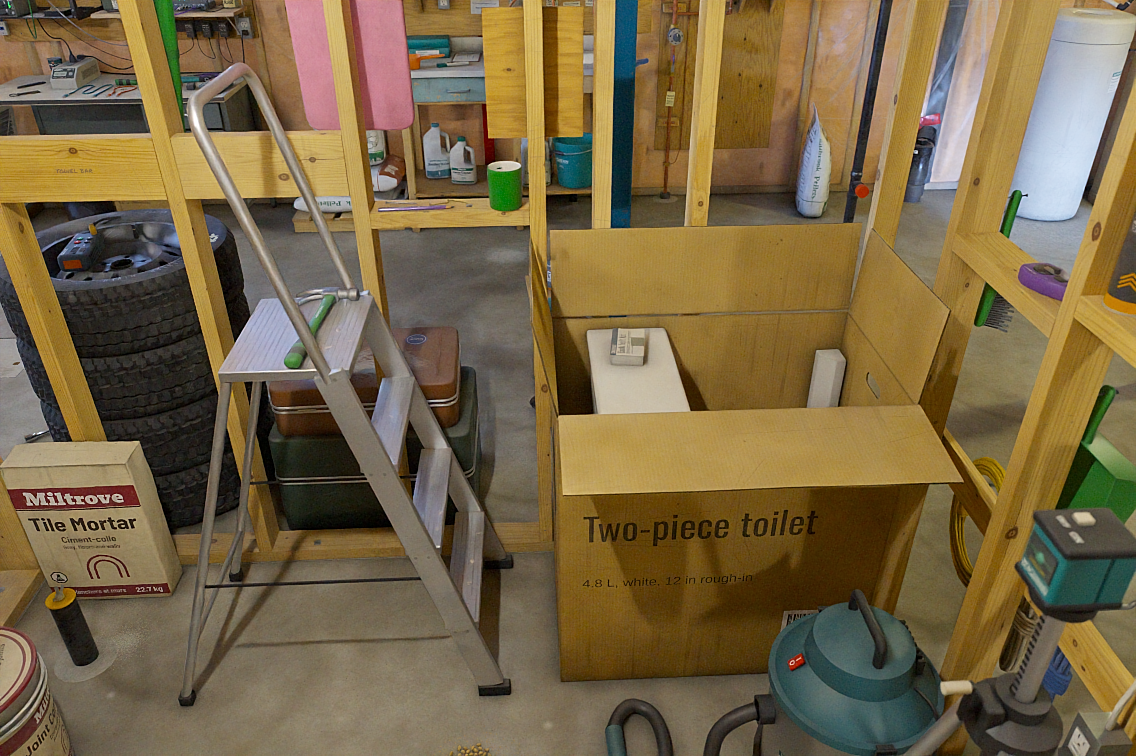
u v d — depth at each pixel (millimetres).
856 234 2020
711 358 2165
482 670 2048
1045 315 1394
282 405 2384
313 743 1977
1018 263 1554
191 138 1847
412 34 4619
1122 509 1406
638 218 4848
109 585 2335
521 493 2752
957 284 1742
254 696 2089
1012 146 1597
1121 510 1407
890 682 1564
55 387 2151
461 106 4865
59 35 4535
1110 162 1228
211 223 2562
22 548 2365
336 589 2394
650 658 2088
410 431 2461
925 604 2337
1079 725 1254
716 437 1654
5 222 1924
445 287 4078
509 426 3077
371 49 1890
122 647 2220
